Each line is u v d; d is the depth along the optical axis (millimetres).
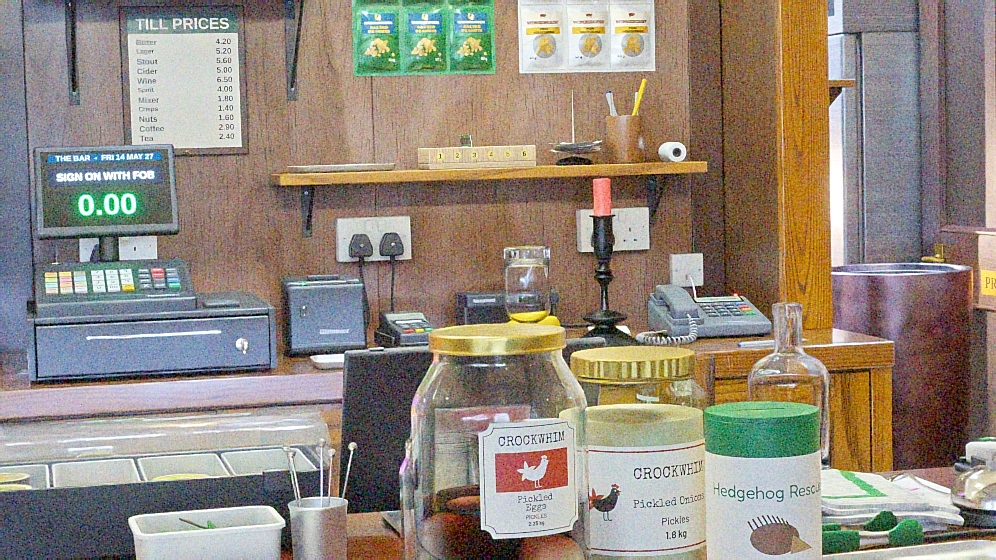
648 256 3914
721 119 3933
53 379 3113
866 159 5340
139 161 3400
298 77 3716
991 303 5017
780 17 3612
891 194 5365
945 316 4570
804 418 1386
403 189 3780
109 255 3360
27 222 3605
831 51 5365
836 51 5332
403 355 1732
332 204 3747
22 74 3586
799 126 3634
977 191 5088
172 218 3382
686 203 3927
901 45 5345
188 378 3139
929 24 5279
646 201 3906
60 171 3362
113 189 3374
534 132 3839
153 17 3626
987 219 5043
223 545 1552
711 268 3947
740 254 3874
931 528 1688
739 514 1386
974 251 5092
